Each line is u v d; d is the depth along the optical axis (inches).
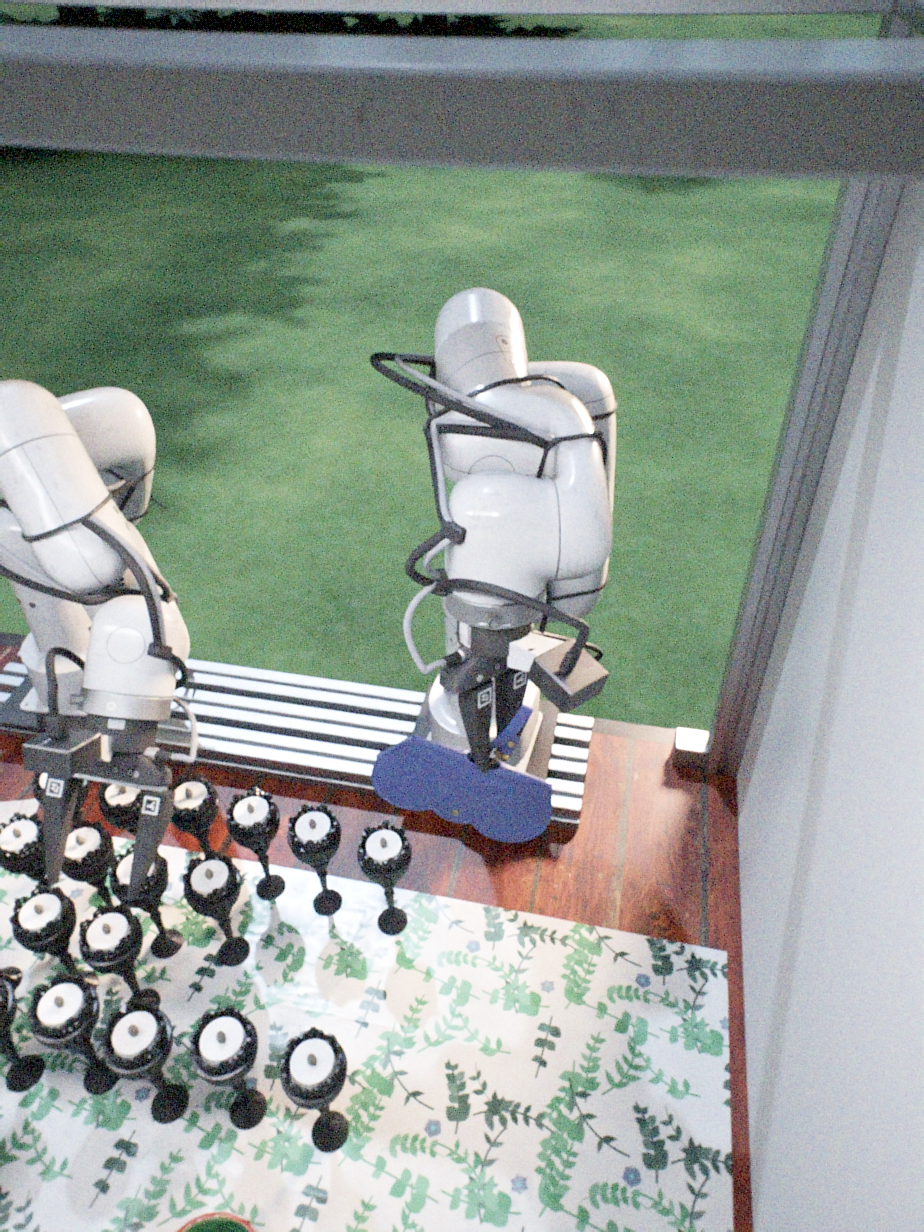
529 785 30.47
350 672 98.32
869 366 27.98
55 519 29.91
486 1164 30.98
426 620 105.11
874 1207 18.86
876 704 22.64
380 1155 31.24
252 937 37.65
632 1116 32.09
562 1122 31.96
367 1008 35.22
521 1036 34.29
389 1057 33.76
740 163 6.07
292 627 104.46
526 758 42.50
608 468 33.81
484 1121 32.02
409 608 25.69
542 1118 32.07
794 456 32.82
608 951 36.93
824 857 25.83
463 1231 29.51
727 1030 34.40
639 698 94.56
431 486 128.64
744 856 39.12
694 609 106.01
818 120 5.83
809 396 31.32
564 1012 34.99
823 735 27.68
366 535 119.12
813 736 28.98
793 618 34.75
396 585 110.48
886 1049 19.12
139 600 30.79
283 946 37.31
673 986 35.75
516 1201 30.13
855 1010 21.45
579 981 35.95
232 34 7.44
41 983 36.31
